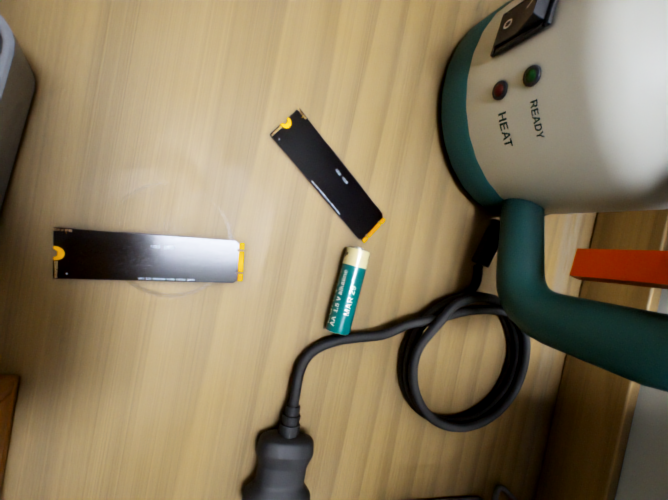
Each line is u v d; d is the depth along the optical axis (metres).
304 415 0.206
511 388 0.254
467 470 0.265
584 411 0.276
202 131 0.169
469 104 0.195
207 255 0.173
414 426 0.240
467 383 0.255
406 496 0.244
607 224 0.283
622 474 0.260
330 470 0.217
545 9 0.151
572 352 0.157
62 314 0.155
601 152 0.148
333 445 0.216
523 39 0.161
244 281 0.184
